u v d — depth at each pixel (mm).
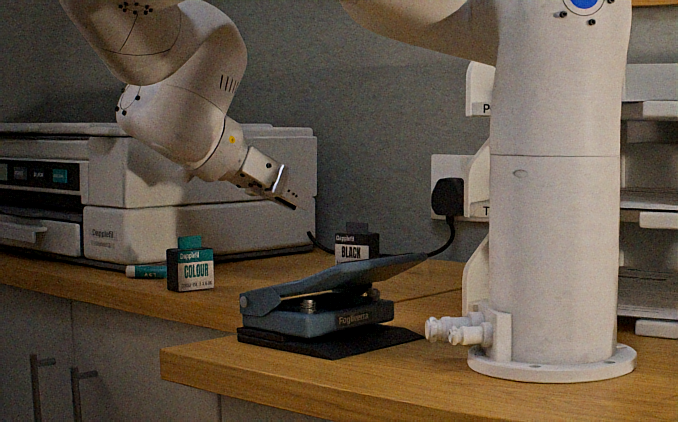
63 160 1274
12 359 1279
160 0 719
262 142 1398
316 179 1491
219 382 779
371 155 1525
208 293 1103
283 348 829
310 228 1482
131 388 1142
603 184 766
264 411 796
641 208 916
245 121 1656
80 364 1194
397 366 790
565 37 746
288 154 1441
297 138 1456
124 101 1107
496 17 779
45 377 1237
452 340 766
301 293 825
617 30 763
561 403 687
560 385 737
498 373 755
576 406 680
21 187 1326
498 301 777
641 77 1270
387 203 1512
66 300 1204
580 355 760
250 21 1648
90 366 1183
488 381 747
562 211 754
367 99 1528
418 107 1482
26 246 1313
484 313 795
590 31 750
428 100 1473
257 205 1393
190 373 796
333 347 826
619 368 761
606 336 774
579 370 743
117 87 1766
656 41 1298
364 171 1533
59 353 1217
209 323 1040
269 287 837
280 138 1427
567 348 757
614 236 781
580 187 756
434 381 744
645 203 981
